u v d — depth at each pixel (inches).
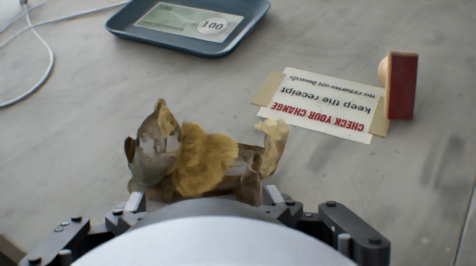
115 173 18.18
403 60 18.04
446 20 25.03
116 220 8.33
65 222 8.19
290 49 23.65
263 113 20.13
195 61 23.41
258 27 25.41
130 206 9.29
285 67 22.54
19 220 16.71
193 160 15.58
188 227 3.34
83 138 19.79
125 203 10.12
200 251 2.90
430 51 22.88
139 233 3.42
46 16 28.45
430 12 25.73
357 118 19.51
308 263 2.98
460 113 19.39
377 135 18.68
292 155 18.27
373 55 22.86
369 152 18.10
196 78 22.36
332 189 16.90
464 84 20.81
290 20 25.76
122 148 19.18
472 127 18.71
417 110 19.70
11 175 18.44
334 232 7.90
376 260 6.68
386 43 23.59
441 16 25.36
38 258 6.50
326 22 25.40
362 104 20.14
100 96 21.87
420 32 24.22
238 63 23.03
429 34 24.04
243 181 15.71
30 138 20.04
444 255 14.51
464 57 22.37
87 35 26.19
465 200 16.03
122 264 2.92
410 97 18.44
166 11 27.07
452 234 15.06
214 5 27.24
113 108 21.14
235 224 3.42
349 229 7.46
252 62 23.02
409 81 18.25
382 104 19.98
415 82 18.24
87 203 17.15
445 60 22.26
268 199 9.64
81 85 22.65
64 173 18.35
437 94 20.40
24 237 16.13
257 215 5.28
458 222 15.38
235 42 23.83
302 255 3.09
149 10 27.39
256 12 26.17
